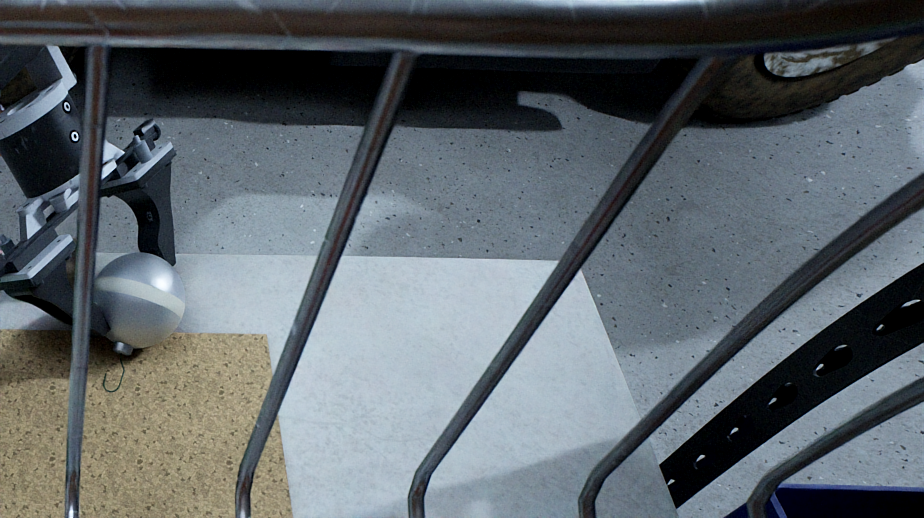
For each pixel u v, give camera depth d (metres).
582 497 0.172
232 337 0.645
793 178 1.813
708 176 1.821
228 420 0.605
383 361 0.637
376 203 1.777
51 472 0.583
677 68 1.827
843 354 0.563
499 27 0.091
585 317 0.659
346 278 0.680
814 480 1.432
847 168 1.823
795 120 1.908
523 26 0.091
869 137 1.868
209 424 0.604
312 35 0.092
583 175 1.823
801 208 1.766
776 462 1.450
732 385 1.534
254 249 1.711
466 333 0.651
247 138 1.884
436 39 0.092
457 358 0.638
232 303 0.667
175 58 2.033
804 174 1.818
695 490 0.645
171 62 2.025
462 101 1.951
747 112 1.856
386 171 1.828
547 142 1.878
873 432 1.481
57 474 0.583
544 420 0.609
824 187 1.796
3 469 0.585
